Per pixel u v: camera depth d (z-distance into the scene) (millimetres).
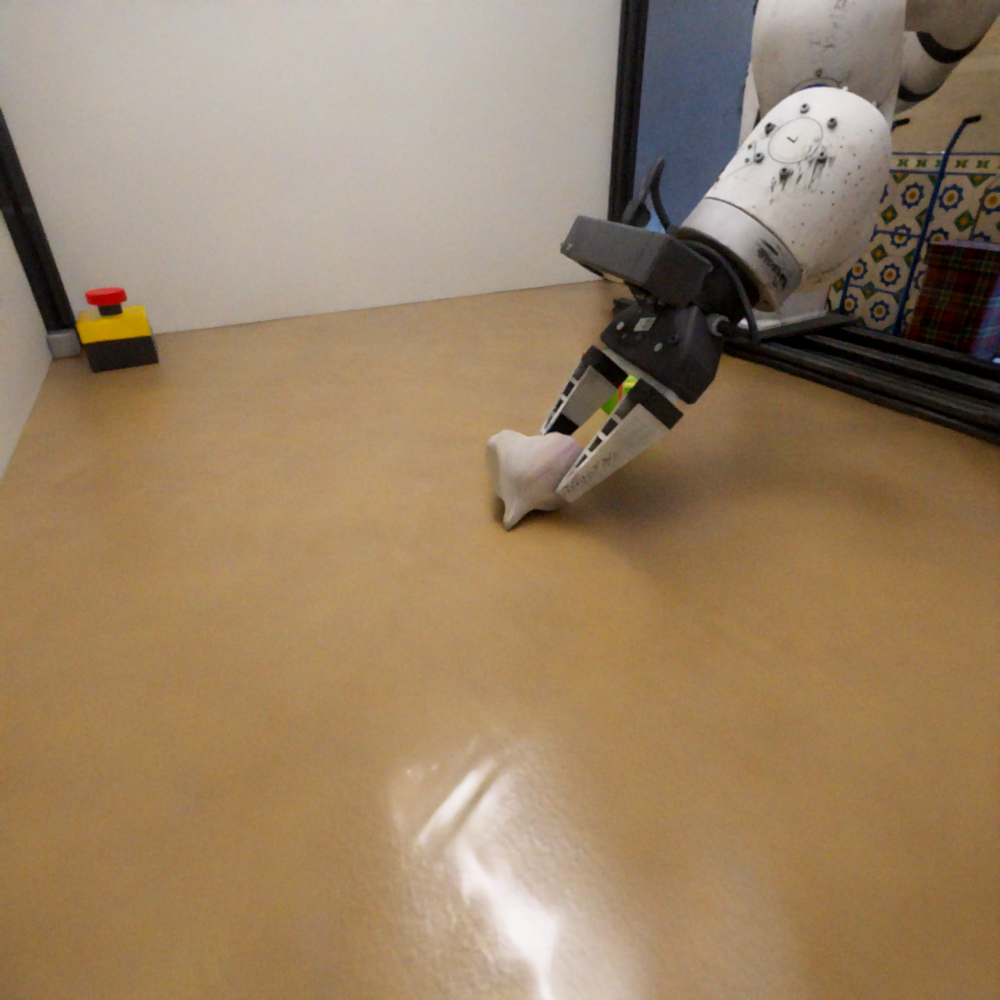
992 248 2773
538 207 994
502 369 679
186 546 388
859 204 342
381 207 889
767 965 186
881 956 188
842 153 323
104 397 624
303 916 200
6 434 507
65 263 755
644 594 339
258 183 808
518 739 258
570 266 1067
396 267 935
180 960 190
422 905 203
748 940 192
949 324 2965
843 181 327
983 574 349
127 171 743
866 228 370
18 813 233
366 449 507
